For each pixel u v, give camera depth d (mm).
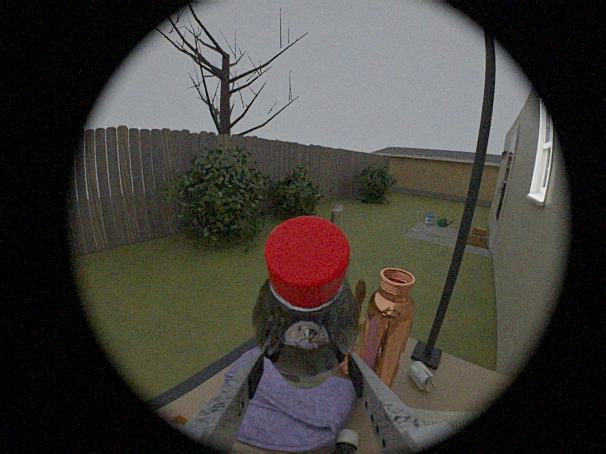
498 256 2760
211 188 2600
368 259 3003
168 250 2822
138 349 1304
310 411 318
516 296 1465
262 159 4440
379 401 78
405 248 3480
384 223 4837
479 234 4391
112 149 2459
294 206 4422
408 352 485
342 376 421
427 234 4253
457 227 4918
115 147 2482
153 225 3094
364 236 3912
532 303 1088
